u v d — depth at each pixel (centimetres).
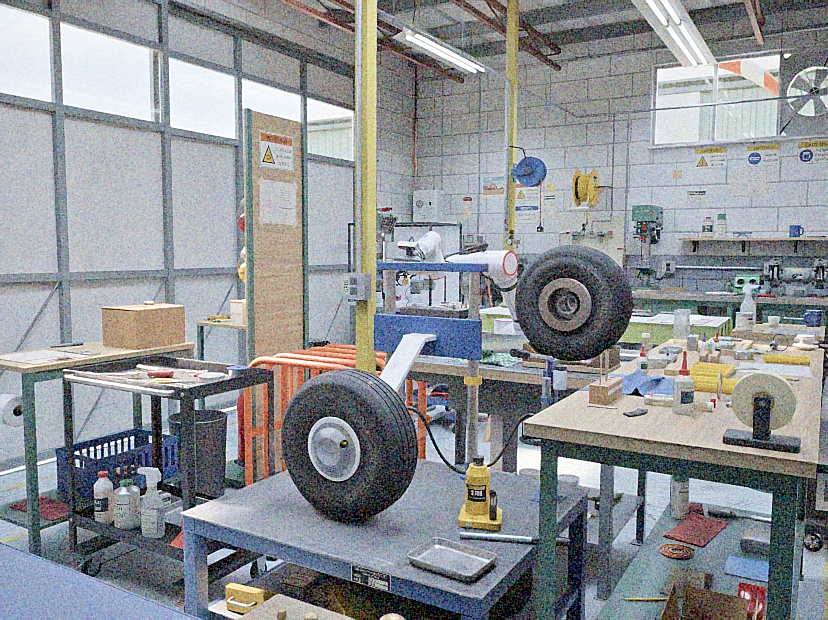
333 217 637.3
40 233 395.0
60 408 410.4
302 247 378.9
